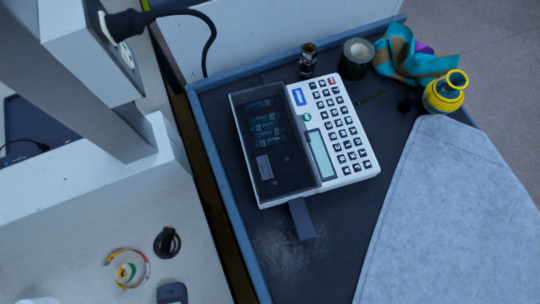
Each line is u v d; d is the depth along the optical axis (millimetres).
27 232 514
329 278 382
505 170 430
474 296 358
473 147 444
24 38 227
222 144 453
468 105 1513
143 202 582
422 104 475
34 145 595
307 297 374
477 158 438
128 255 545
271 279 383
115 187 495
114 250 548
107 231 561
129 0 785
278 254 394
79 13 243
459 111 470
